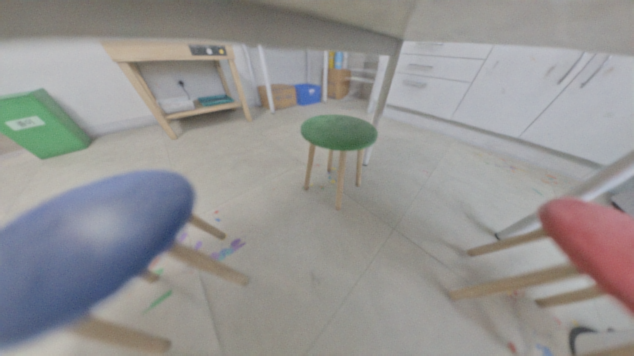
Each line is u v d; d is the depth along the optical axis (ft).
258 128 4.016
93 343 0.976
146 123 3.824
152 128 3.778
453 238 1.783
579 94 2.365
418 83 3.922
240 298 1.258
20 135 2.263
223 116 4.625
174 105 3.224
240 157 2.910
